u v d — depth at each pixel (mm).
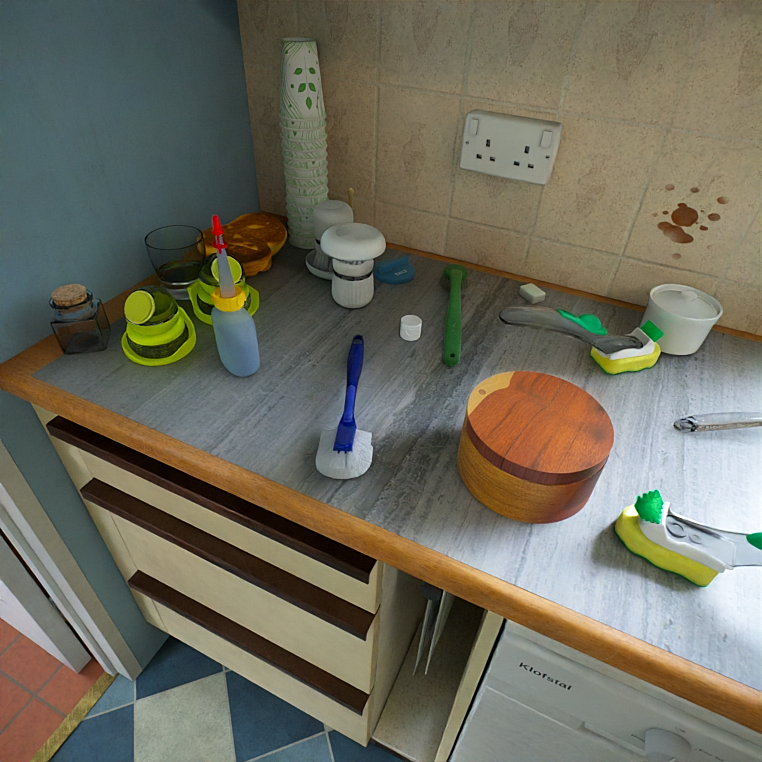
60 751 1139
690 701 460
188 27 826
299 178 921
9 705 1201
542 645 535
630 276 878
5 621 1343
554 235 893
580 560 524
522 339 810
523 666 563
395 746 1029
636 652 461
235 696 1235
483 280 944
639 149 769
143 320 685
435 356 768
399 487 584
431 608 741
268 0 874
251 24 909
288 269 945
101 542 1004
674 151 752
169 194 894
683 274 841
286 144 897
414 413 675
